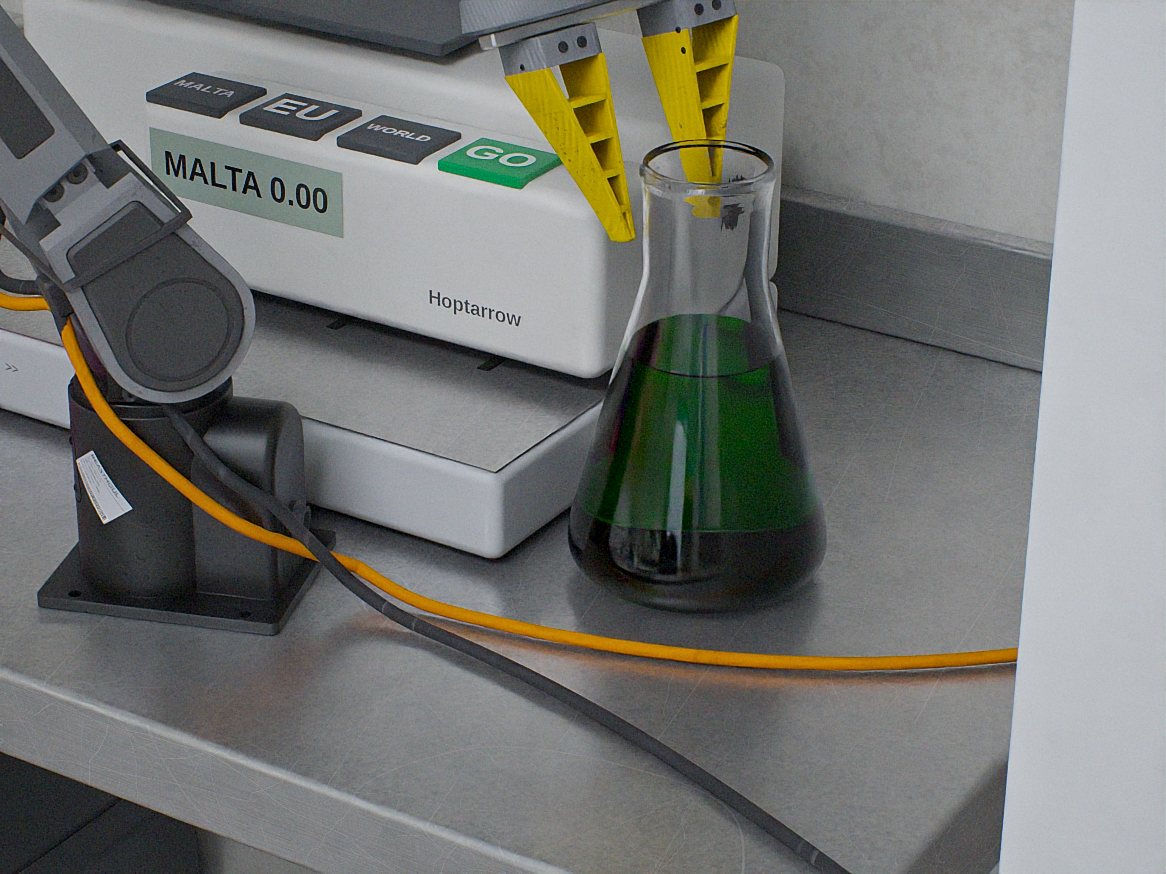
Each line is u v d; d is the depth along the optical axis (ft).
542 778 3.394
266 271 4.191
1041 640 2.841
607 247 3.881
